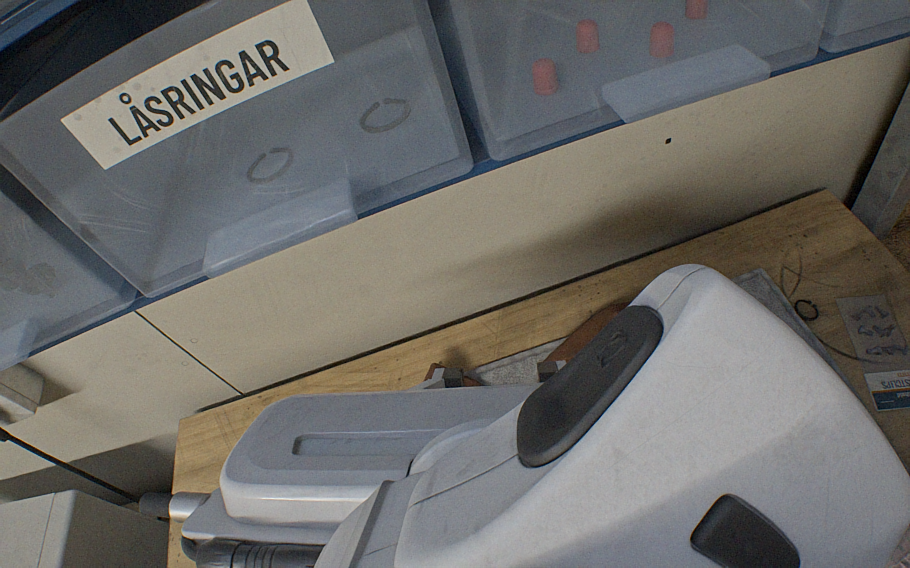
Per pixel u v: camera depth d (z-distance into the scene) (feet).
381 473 0.453
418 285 1.485
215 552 0.410
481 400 0.594
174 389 1.608
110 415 1.644
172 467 2.050
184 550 0.431
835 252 1.348
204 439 1.578
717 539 0.199
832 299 1.265
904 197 1.355
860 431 0.214
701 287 0.219
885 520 0.215
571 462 0.206
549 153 1.213
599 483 0.203
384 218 1.256
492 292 1.594
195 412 1.746
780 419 0.208
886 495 0.215
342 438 0.550
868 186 1.425
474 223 1.342
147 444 1.853
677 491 0.204
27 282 0.619
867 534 0.213
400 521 0.266
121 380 1.506
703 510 0.204
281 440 0.538
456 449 0.297
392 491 0.306
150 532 1.703
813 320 1.238
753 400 0.208
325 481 0.450
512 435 0.270
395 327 1.619
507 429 0.281
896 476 0.218
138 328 1.344
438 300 1.562
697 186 1.426
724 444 0.206
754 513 0.203
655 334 0.223
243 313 1.402
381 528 0.268
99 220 0.673
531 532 0.201
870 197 1.432
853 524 0.212
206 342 1.461
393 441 0.532
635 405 0.206
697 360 0.208
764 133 1.312
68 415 1.588
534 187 1.290
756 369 0.209
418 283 1.478
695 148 1.304
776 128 1.306
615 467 0.204
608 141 1.223
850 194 1.646
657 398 0.206
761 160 1.398
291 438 0.542
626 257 1.616
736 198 1.511
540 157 1.217
